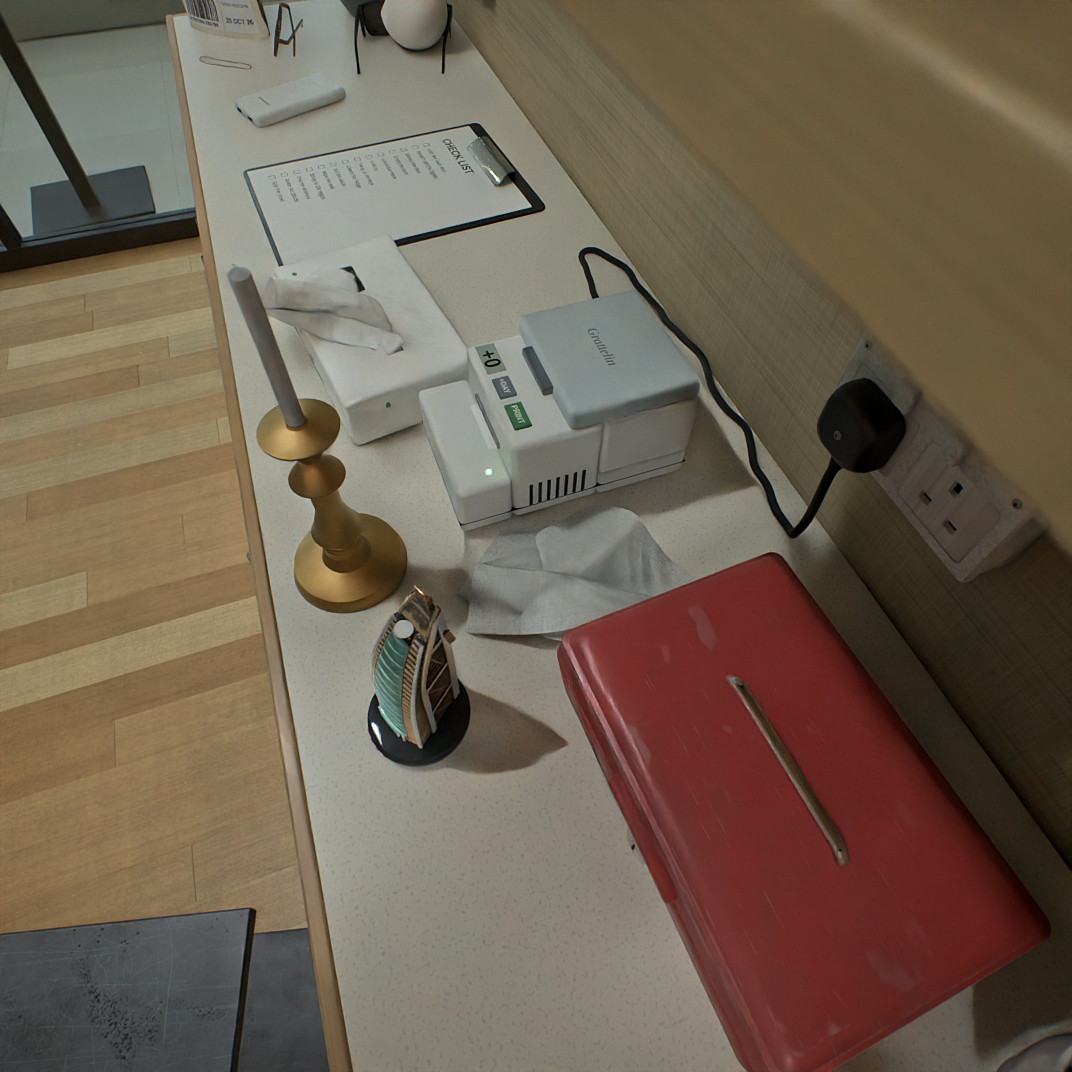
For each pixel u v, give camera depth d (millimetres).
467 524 567
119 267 2236
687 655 431
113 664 1467
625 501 601
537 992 400
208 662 1472
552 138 925
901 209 56
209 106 992
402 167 896
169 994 475
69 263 2245
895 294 59
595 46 98
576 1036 389
